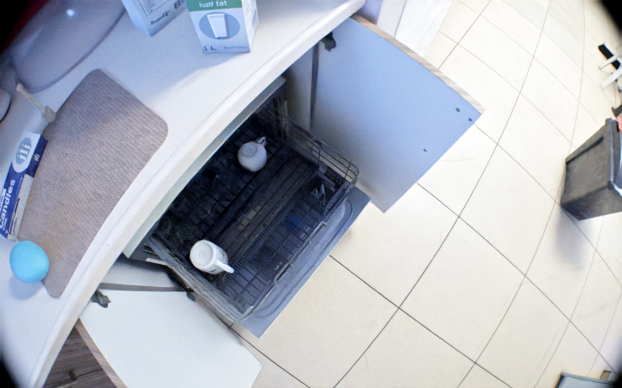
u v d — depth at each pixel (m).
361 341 1.136
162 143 0.369
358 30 0.503
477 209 1.285
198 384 0.515
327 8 0.439
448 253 1.232
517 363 1.104
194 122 0.379
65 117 0.377
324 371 1.101
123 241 0.355
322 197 0.965
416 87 0.519
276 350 1.117
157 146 0.366
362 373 1.102
